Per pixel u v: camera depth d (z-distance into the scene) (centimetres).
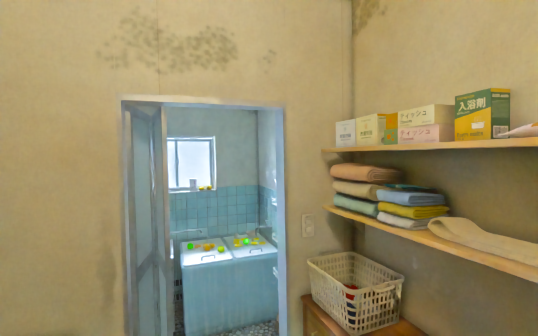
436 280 107.5
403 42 119.2
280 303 150.0
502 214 85.2
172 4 119.6
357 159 151.1
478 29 90.3
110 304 113.7
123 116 118.7
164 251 135.8
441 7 102.2
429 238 84.3
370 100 139.9
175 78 120.7
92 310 111.5
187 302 229.2
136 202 129.0
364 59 143.3
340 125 135.7
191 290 230.2
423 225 95.3
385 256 133.1
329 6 147.1
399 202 95.4
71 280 108.8
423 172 111.6
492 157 87.4
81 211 109.4
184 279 228.2
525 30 78.4
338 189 130.6
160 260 142.1
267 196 293.2
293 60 140.4
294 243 142.9
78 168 108.8
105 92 111.5
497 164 86.2
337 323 119.7
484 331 91.2
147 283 143.5
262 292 252.5
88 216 110.3
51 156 105.6
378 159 135.7
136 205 128.9
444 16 101.2
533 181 77.7
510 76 82.2
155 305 154.9
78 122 108.4
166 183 126.5
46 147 105.0
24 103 102.4
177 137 296.9
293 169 141.7
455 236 80.1
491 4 86.4
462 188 96.8
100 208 111.7
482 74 89.5
